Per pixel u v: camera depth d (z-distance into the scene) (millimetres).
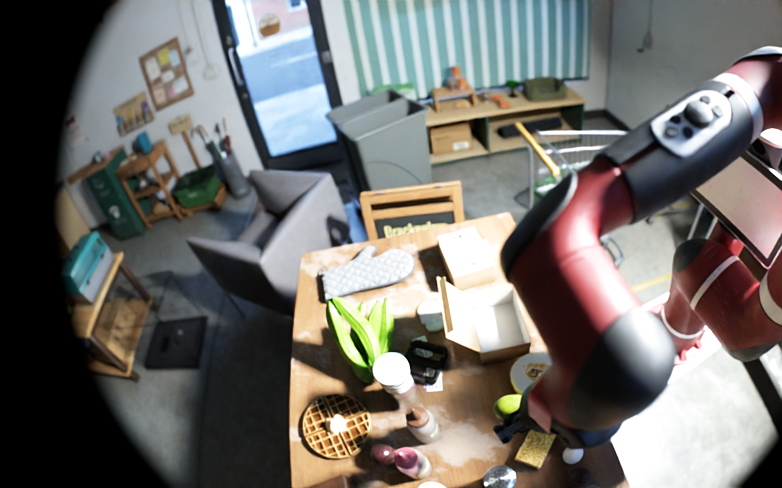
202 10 2181
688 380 1424
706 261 526
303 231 1703
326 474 607
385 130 1970
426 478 606
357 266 1084
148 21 2013
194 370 1691
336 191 1978
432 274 1071
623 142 298
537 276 270
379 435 693
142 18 1965
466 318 830
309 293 1045
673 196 289
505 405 463
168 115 2639
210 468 1188
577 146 3254
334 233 1981
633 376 199
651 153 279
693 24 1959
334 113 2262
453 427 702
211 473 1165
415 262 1115
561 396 256
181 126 2721
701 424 1208
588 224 281
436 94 2972
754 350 398
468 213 2662
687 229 2265
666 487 1013
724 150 274
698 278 528
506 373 799
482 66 3110
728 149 275
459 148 3187
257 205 3023
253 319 2031
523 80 3119
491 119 3478
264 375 1710
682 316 678
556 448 630
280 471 1257
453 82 2948
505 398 475
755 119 272
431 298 1002
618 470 554
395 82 3049
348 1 2515
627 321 224
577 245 268
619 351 212
